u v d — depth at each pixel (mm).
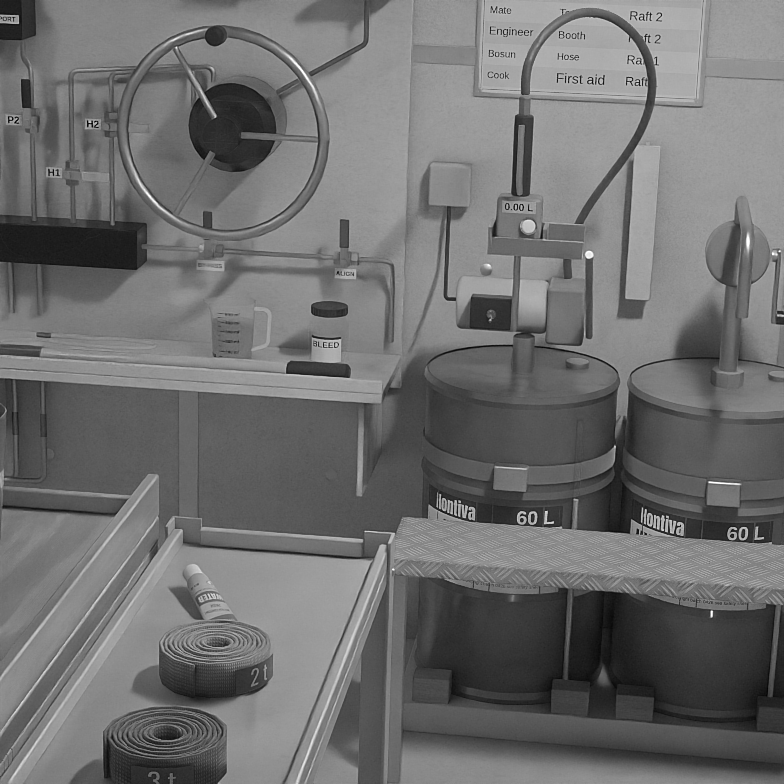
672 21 3707
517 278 3333
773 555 3466
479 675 3702
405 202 3856
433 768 3580
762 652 3639
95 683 1912
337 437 4032
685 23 3704
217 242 3929
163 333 3998
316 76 3810
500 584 3640
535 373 3692
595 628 3762
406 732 3716
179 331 3992
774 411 3498
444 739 3693
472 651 3695
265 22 3794
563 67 3757
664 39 3718
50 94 3890
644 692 3659
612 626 4067
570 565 3391
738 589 3326
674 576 3357
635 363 3905
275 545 2258
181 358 3759
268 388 3704
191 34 3591
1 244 3907
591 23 3727
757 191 3778
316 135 3842
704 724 3651
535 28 3744
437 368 3705
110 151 3860
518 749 3663
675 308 3863
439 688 3692
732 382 3632
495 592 3647
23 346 3807
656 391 3601
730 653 3621
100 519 2260
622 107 3768
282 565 2221
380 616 2274
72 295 4001
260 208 3898
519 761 3617
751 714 3665
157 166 3902
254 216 3904
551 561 3407
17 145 3929
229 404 4043
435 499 3686
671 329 3876
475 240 3879
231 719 1846
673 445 3548
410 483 4039
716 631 3609
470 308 3641
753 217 3793
